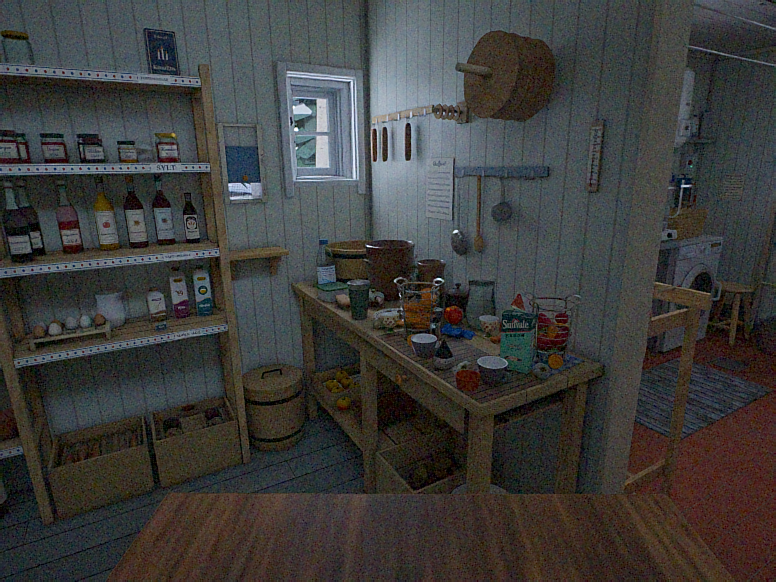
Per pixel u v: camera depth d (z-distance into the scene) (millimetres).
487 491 1320
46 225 1903
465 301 1847
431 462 2098
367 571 584
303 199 2428
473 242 1884
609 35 1259
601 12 1269
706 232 4234
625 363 1386
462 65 1314
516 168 1611
